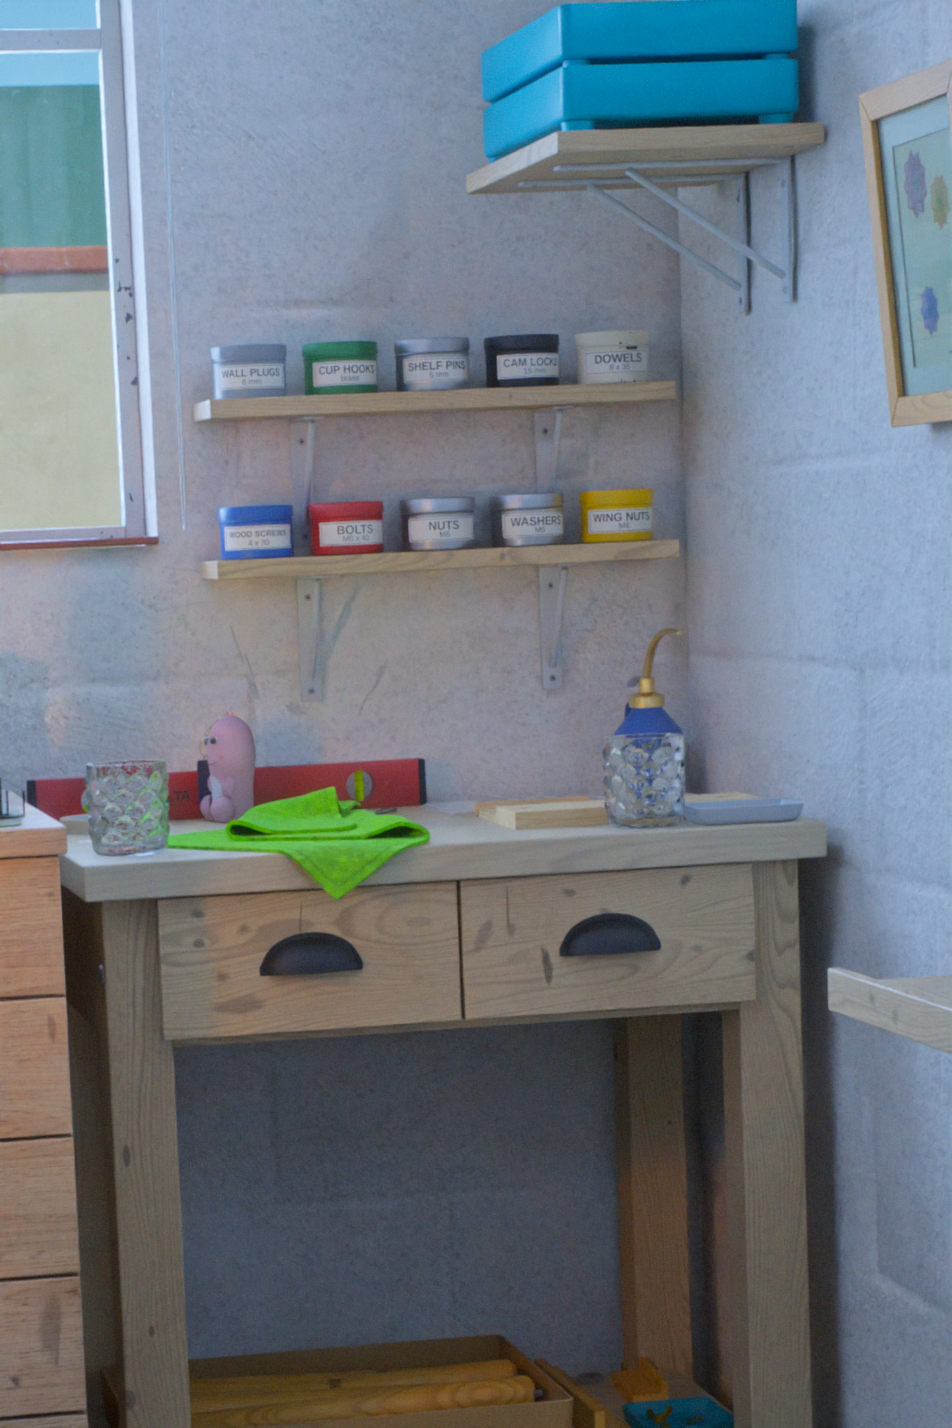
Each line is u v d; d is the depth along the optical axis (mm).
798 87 3627
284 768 4022
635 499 3995
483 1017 3578
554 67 3575
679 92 3533
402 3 3991
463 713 4101
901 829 3466
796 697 3745
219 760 3923
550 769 4127
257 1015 3538
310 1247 4142
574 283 4060
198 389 4003
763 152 3596
